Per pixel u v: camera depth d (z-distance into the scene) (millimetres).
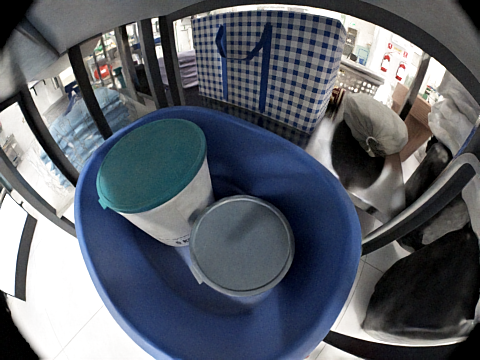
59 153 201
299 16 259
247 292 169
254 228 231
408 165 731
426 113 405
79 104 383
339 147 474
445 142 216
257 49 368
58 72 558
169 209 217
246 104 584
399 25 63
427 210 156
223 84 572
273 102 509
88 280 297
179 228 272
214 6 186
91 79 1872
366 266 387
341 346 139
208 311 250
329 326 100
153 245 344
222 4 177
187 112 369
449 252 108
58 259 290
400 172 413
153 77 406
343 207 197
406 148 643
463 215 138
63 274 261
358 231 170
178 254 337
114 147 258
